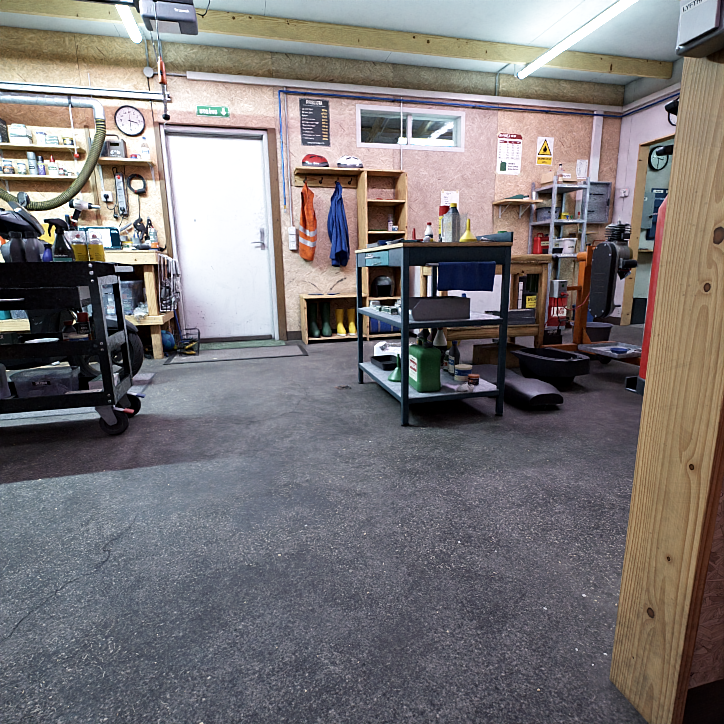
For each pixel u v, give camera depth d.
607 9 3.338
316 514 1.425
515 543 1.259
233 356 3.998
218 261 4.651
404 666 0.878
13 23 3.708
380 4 3.532
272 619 1.002
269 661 0.895
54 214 4.103
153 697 0.824
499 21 3.810
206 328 4.756
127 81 4.036
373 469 1.734
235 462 1.819
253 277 4.769
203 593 1.086
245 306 4.809
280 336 4.825
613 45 4.268
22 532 1.355
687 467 0.659
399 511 1.434
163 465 1.803
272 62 4.290
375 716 0.782
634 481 0.754
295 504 1.487
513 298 3.582
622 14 3.736
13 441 2.088
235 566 1.183
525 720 0.770
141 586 1.114
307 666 0.882
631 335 4.790
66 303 1.937
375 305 2.800
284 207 4.531
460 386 2.250
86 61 3.932
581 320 3.287
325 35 3.798
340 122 4.549
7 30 3.758
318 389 2.886
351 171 4.500
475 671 0.865
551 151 5.174
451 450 1.899
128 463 1.827
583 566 1.158
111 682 0.855
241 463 1.808
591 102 5.176
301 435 2.099
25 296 1.893
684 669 0.697
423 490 1.565
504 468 1.722
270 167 4.462
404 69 4.598
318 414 2.395
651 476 0.720
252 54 4.235
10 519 1.428
